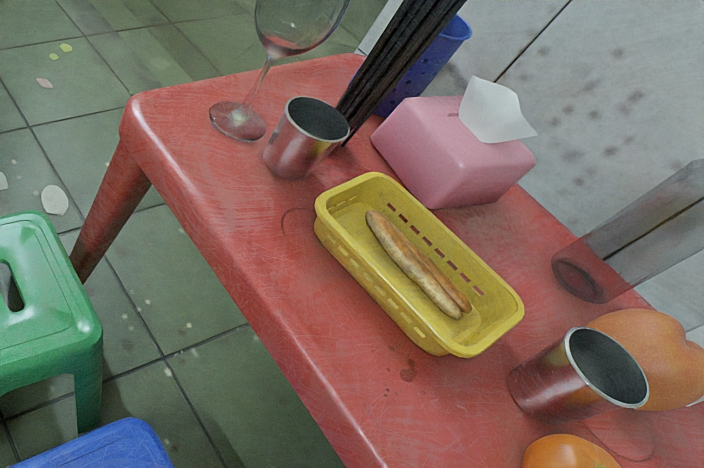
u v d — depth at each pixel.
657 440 0.423
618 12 0.545
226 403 0.880
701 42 0.489
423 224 0.516
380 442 0.406
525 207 0.592
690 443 0.424
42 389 0.870
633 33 0.537
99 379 0.734
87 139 1.241
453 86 0.733
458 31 0.605
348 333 0.467
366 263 0.470
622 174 0.575
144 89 1.376
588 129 0.597
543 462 0.371
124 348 0.927
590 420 0.431
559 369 0.397
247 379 0.909
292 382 0.471
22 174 1.156
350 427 0.418
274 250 0.519
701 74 0.494
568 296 0.515
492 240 0.554
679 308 0.550
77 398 0.736
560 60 0.607
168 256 1.057
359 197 0.554
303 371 0.455
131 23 1.564
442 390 0.439
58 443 0.819
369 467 0.408
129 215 0.770
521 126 0.512
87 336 0.651
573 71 0.597
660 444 0.421
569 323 0.494
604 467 0.353
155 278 1.022
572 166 0.621
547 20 0.609
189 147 0.598
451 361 0.458
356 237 0.534
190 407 0.874
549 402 0.407
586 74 0.586
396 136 0.594
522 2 0.629
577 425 0.427
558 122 0.624
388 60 0.515
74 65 1.411
